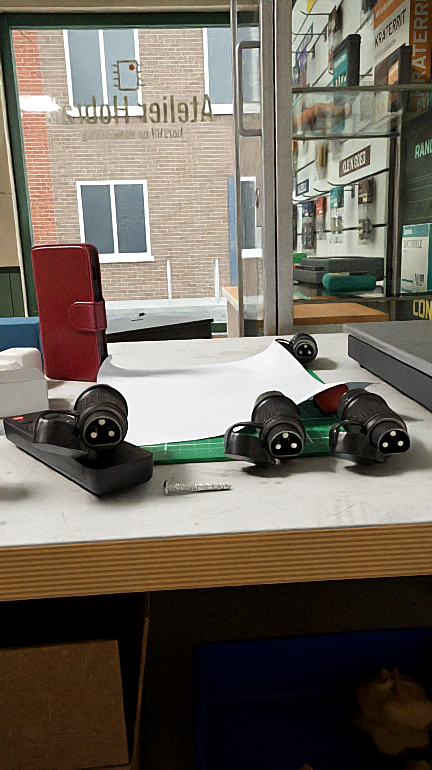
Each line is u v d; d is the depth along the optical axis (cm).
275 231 99.6
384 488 35.6
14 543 30.5
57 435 33.6
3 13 317.8
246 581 31.5
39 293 66.8
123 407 37.5
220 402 54.8
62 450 34.4
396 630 71.1
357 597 90.5
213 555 31.1
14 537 31.1
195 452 41.9
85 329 65.1
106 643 41.7
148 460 36.0
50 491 36.8
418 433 45.4
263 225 98.4
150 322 243.2
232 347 86.6
